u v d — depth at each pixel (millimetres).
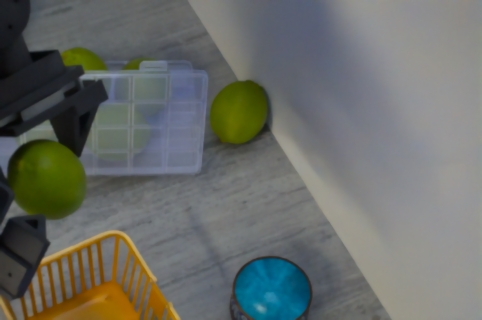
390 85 1185
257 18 1411
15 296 891
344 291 1374
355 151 1300
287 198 1435
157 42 1547
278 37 1377
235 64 1515
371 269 1361
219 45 1541
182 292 1358
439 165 1152
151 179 1435
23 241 892
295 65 1361
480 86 1046
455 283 1201
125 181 1431
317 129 1366
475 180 1104
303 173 1440
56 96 1005
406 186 1224
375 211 1305
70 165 1009
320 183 1407
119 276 1362
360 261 1380
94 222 1398
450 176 1141
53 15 1558
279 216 1421
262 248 1396
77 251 1286
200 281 1367
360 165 1300
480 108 1057
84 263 1368
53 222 1393
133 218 1404
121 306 1337
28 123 987
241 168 1453
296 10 1313
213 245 1393
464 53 1051
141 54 1535
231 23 1483
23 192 999
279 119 1451
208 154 1460
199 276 1370
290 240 1404
